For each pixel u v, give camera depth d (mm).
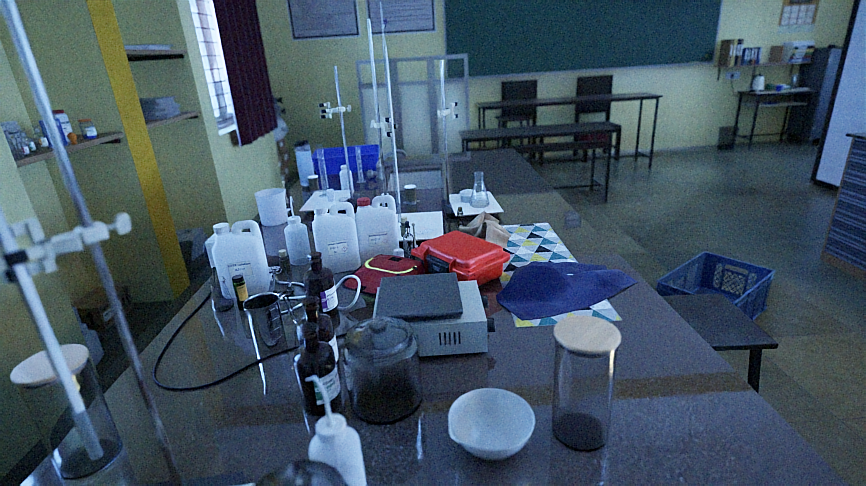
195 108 4014
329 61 6446
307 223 2035
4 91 2743
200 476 820
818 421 2010
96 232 597
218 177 4256
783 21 6458
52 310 2300
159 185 3297
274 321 1142
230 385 1046
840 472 1775
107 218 3156
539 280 1320
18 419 2074
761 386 2227
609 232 4104
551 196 2190
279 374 1072
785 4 6380
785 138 7068
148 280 3334
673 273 2818
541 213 1980
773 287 3071
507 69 6549
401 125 5522
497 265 1373
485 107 5626
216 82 4388
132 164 3030
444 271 1376
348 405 964
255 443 883
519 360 1069
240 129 4636
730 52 6353
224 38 4349
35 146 2570
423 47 6422
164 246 3308
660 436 843
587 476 774
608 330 782
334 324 1258
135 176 3059
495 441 850
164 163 4177
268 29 6272
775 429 842
